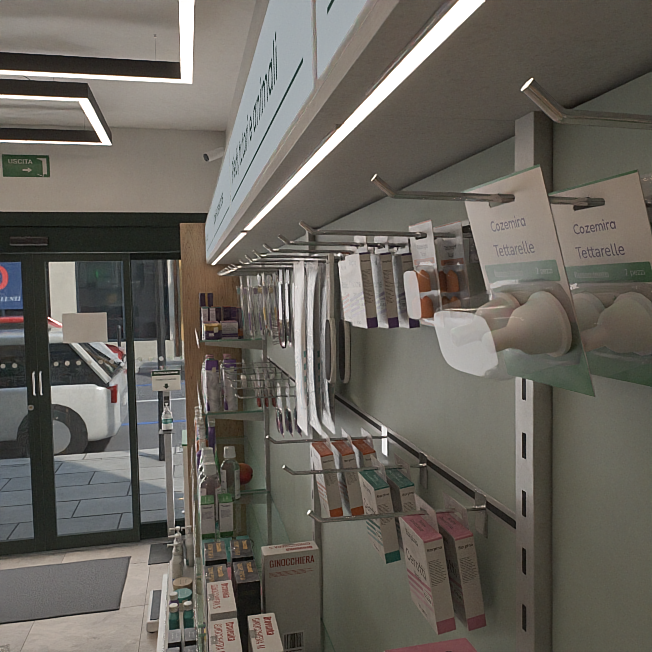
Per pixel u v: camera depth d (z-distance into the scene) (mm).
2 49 2930
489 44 357
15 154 4225
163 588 3090
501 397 595
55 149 4278
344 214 1171
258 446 2788
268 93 747
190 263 3251
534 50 368
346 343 1036
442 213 717
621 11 317
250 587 1202
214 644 954
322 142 574
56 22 2650
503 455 594
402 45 356
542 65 393
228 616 1052
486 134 570
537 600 520
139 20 2647
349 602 1215
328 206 1052
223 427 3332
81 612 3594
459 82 423
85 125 4289
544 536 518
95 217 4345
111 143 3997
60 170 4291
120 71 2743
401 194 364
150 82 3434
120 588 3876
